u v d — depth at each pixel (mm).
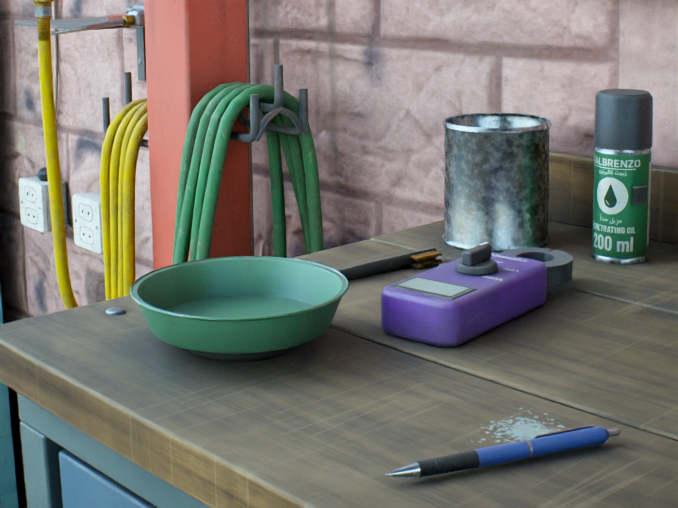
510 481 593
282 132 1339
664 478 588
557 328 837
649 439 638
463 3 1278
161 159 1394
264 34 1551
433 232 1131
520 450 611
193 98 1346
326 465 617
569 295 916
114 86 1843
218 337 749
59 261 1351
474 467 604
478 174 1044
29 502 864
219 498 629
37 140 2062
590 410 685
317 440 650
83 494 798
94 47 1878
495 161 1038
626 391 711
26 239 2135
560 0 1173
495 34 1244
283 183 1550
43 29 1314
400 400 708
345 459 625
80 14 1901
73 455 813
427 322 804
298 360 782
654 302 891
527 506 564
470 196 1051
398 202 1391
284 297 871
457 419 677
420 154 1360
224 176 1385
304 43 1488
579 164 1135
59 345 813
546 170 1064
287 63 1519
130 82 1516
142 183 1803
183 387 733
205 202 1271
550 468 606
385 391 723
